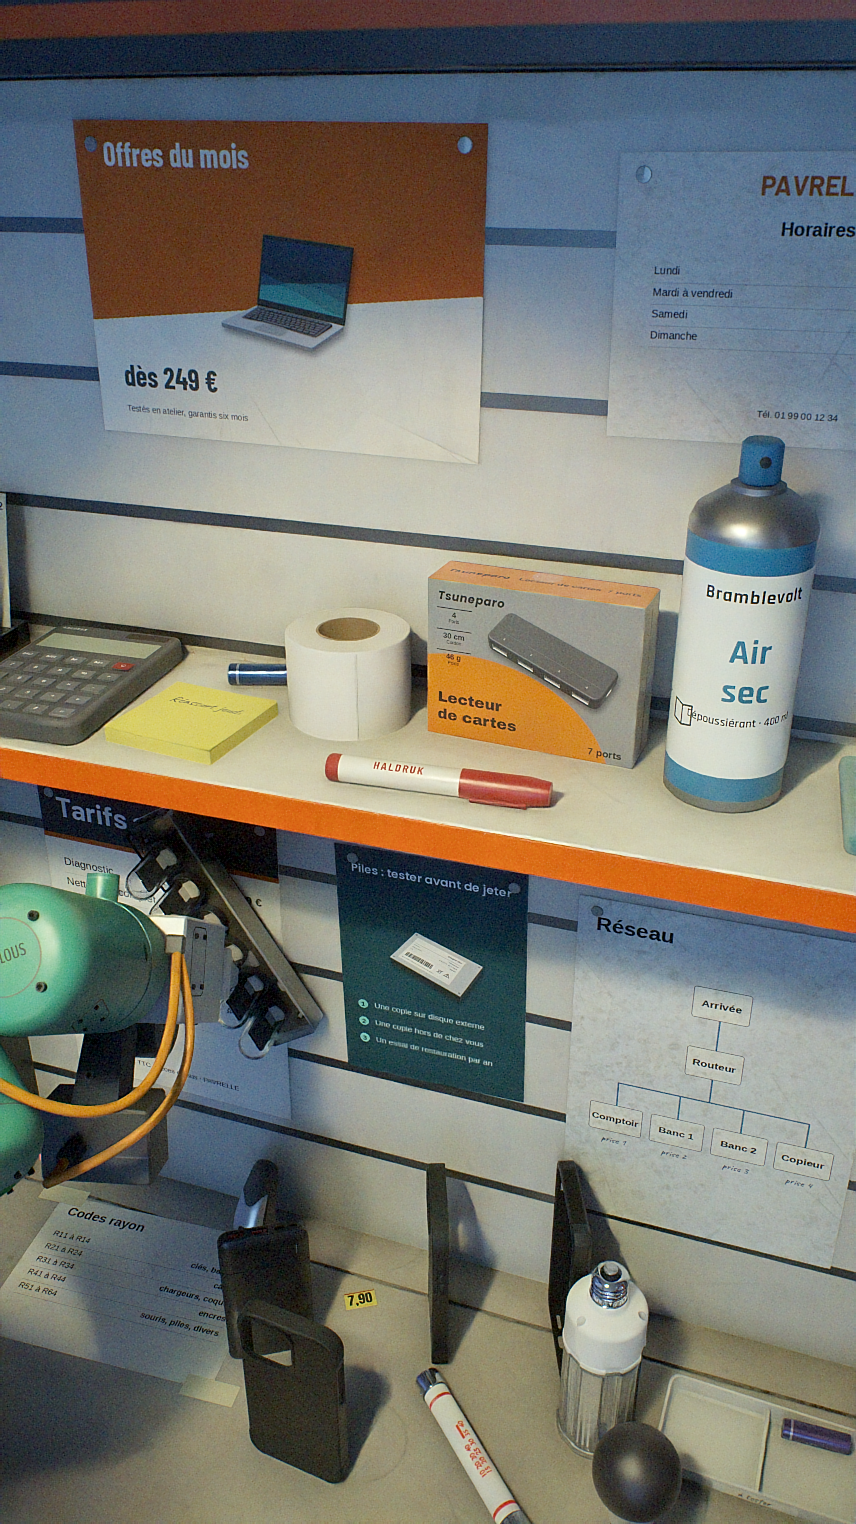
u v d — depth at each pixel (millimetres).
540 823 659
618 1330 843
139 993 669
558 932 876
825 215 624
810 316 647
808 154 615
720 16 546
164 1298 1025
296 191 706
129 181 736
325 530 797
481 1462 878
